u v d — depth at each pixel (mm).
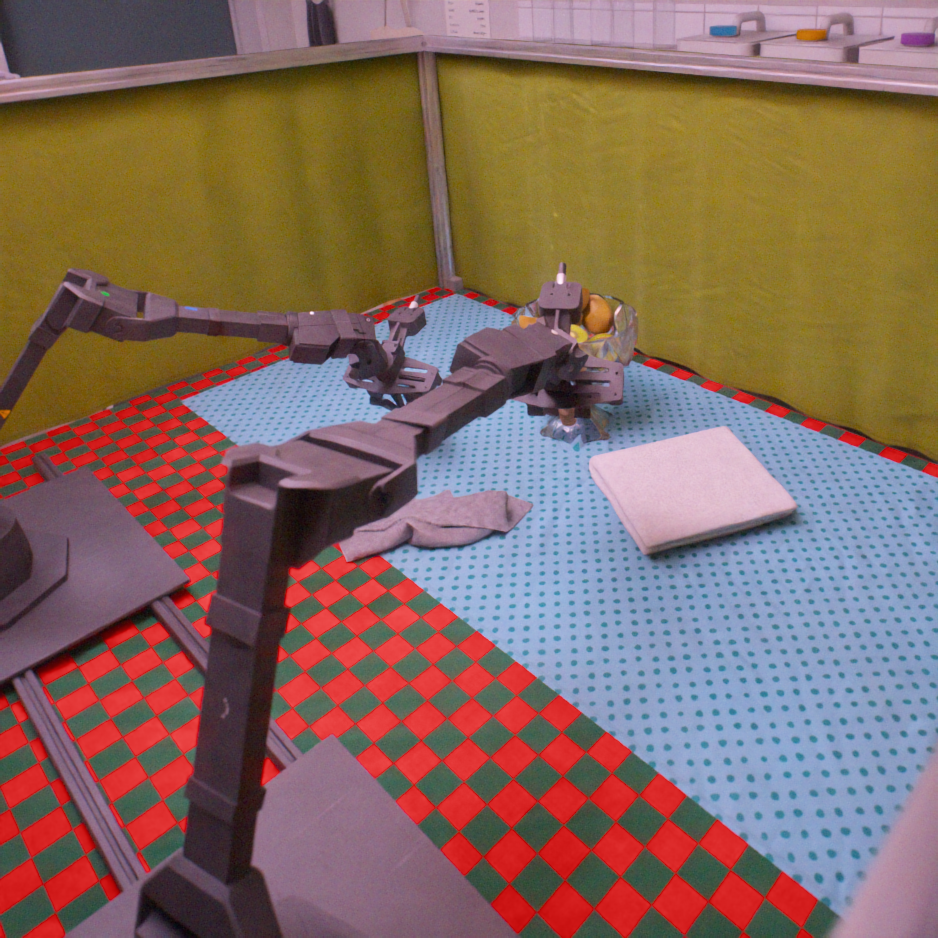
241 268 1630
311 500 511
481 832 752
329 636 975
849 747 821
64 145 1355
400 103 1814
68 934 658
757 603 1005
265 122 1595
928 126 1135
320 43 3094
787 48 1625
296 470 522
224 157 1556
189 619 1007
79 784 789
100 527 1136
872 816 755
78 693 909
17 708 892
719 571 1058
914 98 1136
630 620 985
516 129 1723
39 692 886
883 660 919
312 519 510
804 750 819
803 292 1351
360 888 684
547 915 685
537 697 887
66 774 795
